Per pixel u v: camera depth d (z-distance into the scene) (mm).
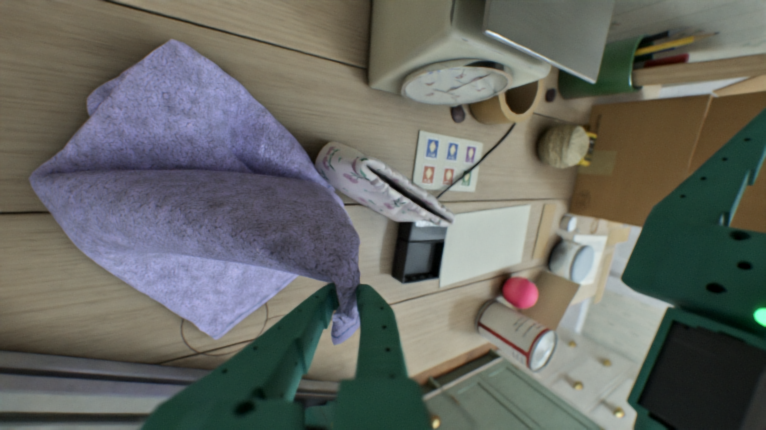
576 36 210
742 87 423
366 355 81
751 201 393
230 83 219
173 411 62
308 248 125
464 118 383
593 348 2257
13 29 173
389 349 83
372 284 370
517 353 451
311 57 266
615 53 408
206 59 205
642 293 129
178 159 207
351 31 280
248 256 137
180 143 201
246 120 233
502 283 539
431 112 355
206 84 208
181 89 191
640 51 389
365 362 78
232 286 263
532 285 502
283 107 263
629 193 522
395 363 78
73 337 222
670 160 472
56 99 189
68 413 205
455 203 418
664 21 473
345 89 290
